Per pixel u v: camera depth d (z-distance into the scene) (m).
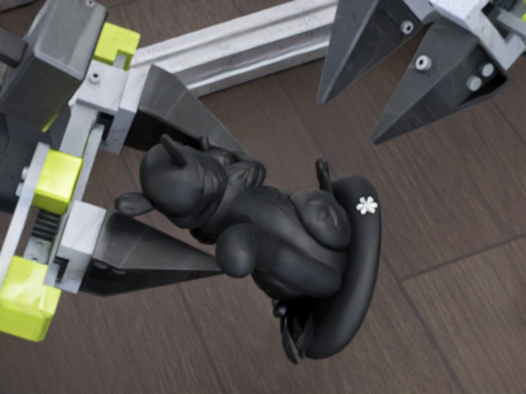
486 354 0.680
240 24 0.825
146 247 0.545
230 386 0.679
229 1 0.889
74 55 0.500
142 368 0.691
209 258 0.560
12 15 0.897
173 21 0.879
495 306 0.700
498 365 0.675
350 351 0.688
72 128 0.570
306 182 0.771
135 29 0.877
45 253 0.562
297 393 0.673
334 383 0.675
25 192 0.538
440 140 0.786
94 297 0.725
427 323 0.696
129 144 0.597
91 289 0.558
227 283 0.725
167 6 0.890
